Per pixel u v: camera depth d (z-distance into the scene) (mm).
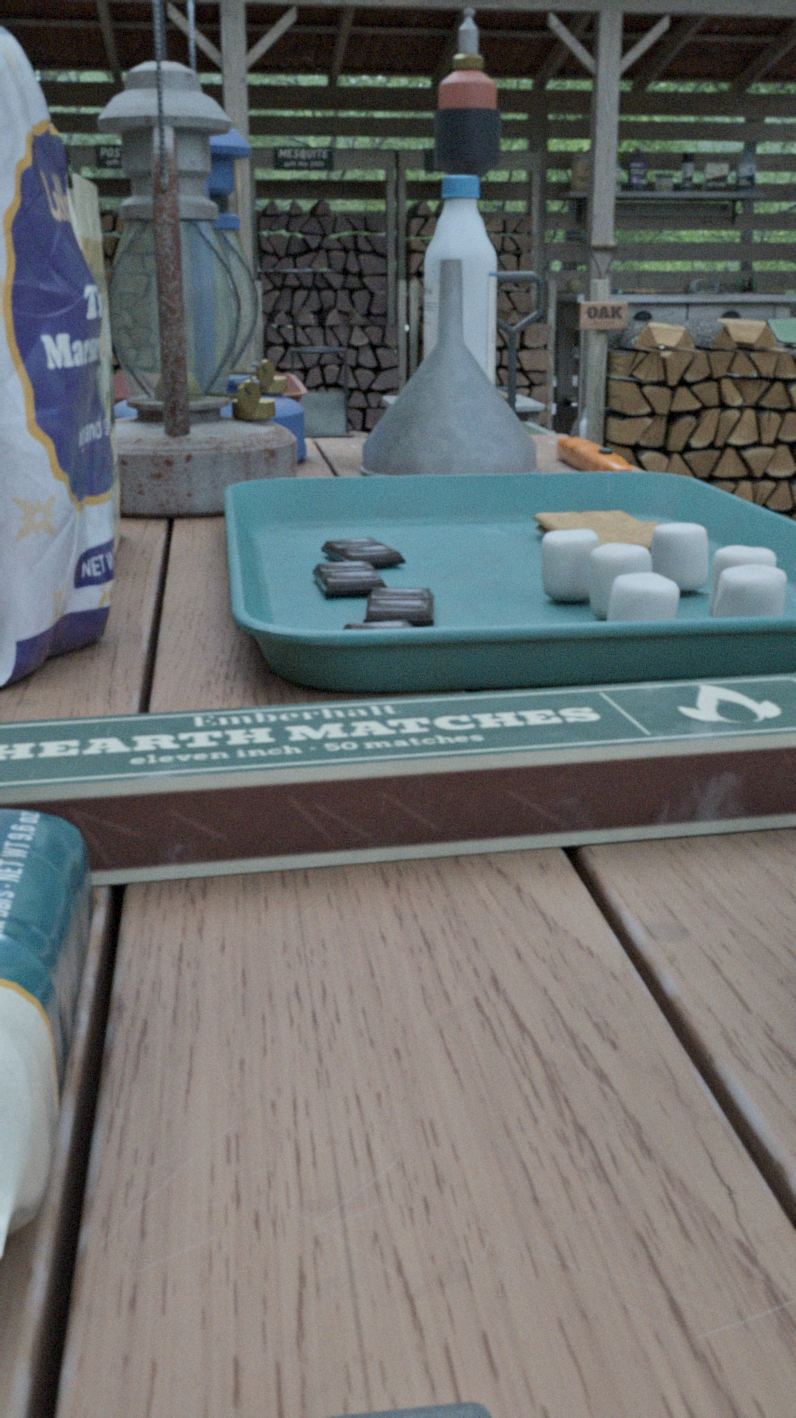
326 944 351
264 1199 255
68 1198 269
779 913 369
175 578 768
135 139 933
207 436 953
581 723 424
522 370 7128
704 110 7562
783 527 767
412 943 352
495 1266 238
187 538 882
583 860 407
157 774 381
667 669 566
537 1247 242
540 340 6932
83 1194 294
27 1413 211
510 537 875
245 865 391
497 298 7272
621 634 545
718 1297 231
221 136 1133
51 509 556
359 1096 287
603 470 1104
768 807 421
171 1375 214
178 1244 243
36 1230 247
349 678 549
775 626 552
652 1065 298
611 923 378
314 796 390
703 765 412
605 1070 296
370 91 7305
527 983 332
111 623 671
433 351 1135
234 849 389
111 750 401
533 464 1145
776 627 552
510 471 1117
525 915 367
